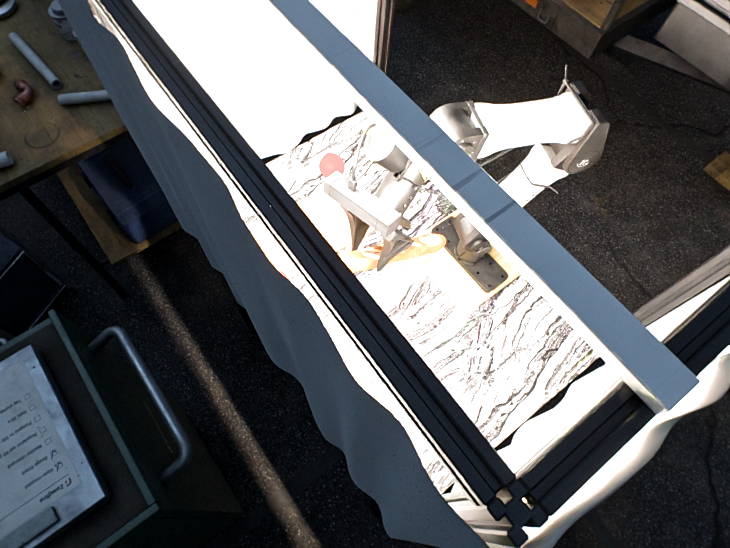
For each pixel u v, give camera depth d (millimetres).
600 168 2297
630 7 1788
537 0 1922
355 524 1628
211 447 1723
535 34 2690
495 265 1107
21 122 1233
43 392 871
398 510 573
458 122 694
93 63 768
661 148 2358
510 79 2537
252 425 1758
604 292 362
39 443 833
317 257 395
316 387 630
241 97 1055
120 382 1086
